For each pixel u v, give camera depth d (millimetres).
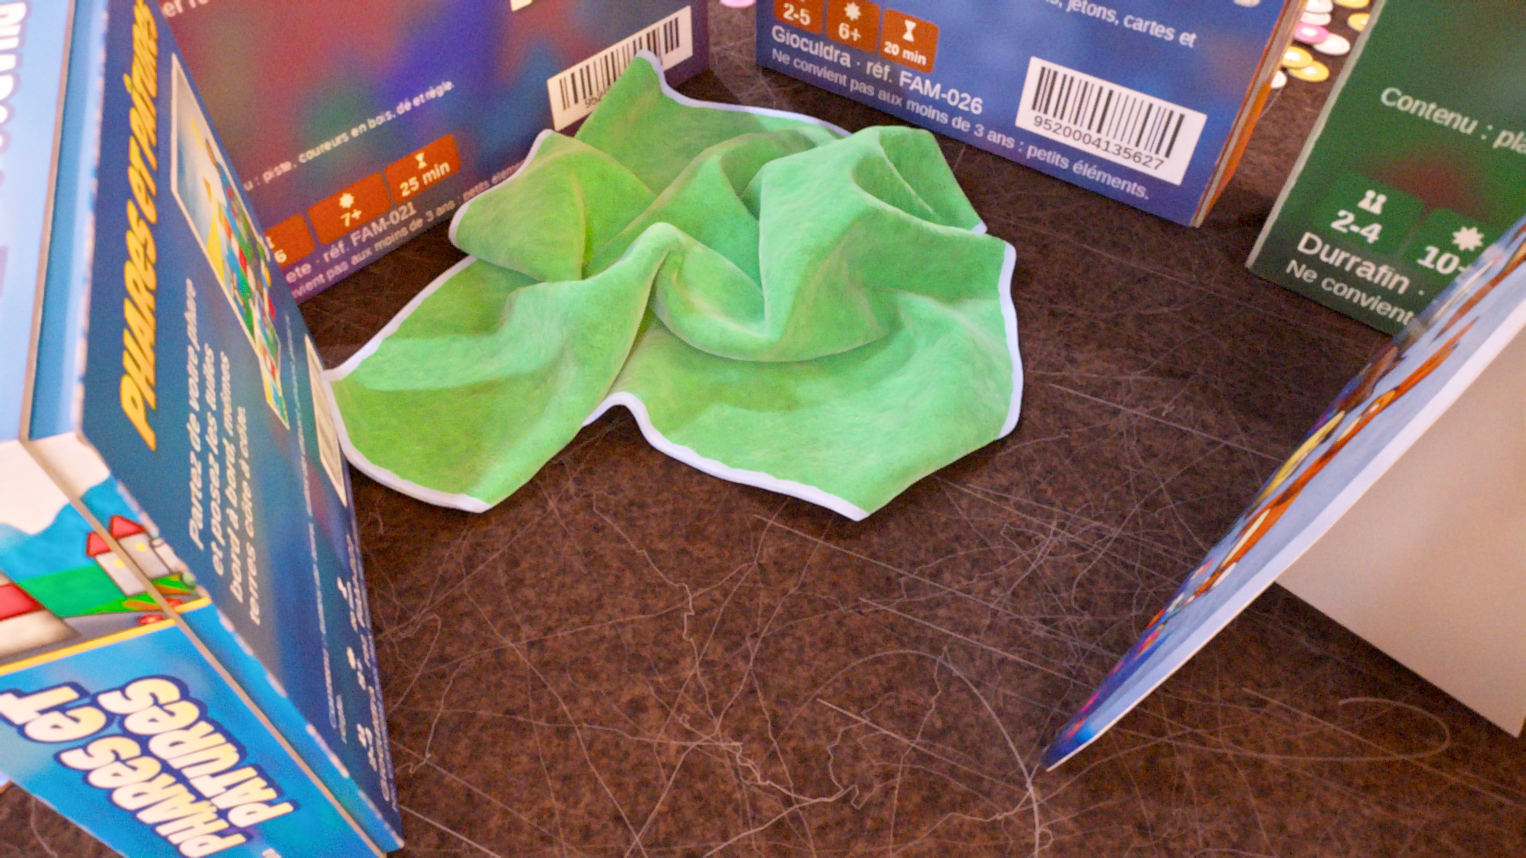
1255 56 426
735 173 477
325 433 362
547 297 405
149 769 219
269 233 420
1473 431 286
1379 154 407
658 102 546
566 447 404
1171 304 463
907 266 450
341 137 422
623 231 460
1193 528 383
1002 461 402
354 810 273
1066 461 403
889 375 428
